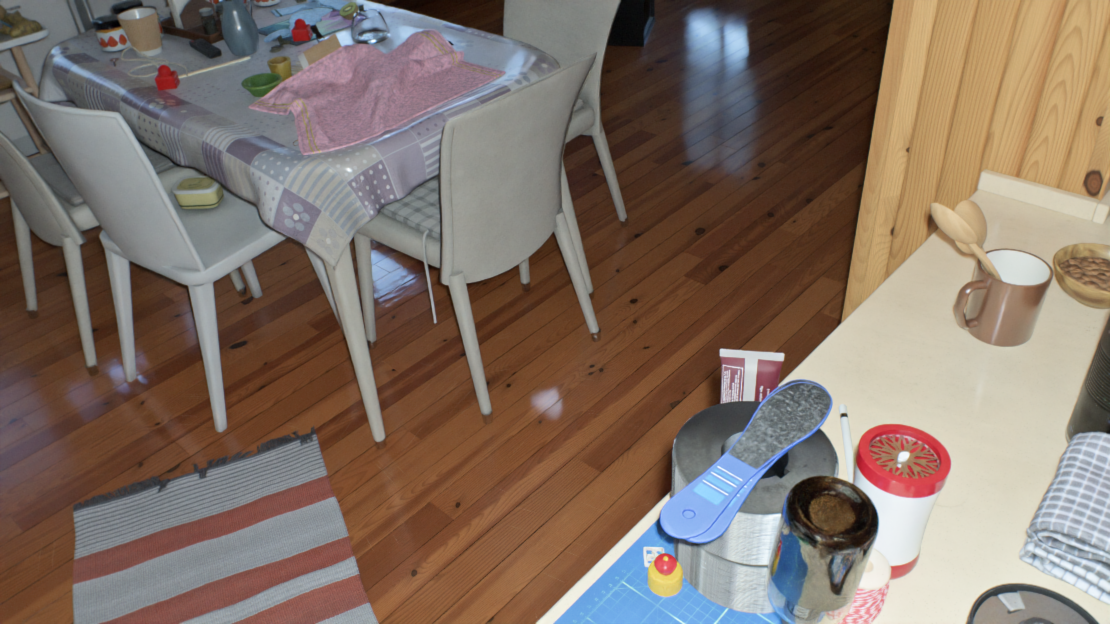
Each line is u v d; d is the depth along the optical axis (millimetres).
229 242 2266
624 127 3736
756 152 3486
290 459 2250
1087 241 1247
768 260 2869
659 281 2807
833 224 3025
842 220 3043
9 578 2001
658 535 869
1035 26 1234
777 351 2498
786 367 2440
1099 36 1189
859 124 3637
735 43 4458
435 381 2473
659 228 3065
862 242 1583
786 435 789
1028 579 810
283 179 1919
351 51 2266
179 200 2396
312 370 2541
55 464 2288
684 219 3105
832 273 2791
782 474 803
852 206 3114
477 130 1887
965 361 1056
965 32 1302
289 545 2028
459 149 1905
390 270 2943
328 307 2790
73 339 2726
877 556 759
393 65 2248
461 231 2095
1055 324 1103
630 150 3559
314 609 1884
